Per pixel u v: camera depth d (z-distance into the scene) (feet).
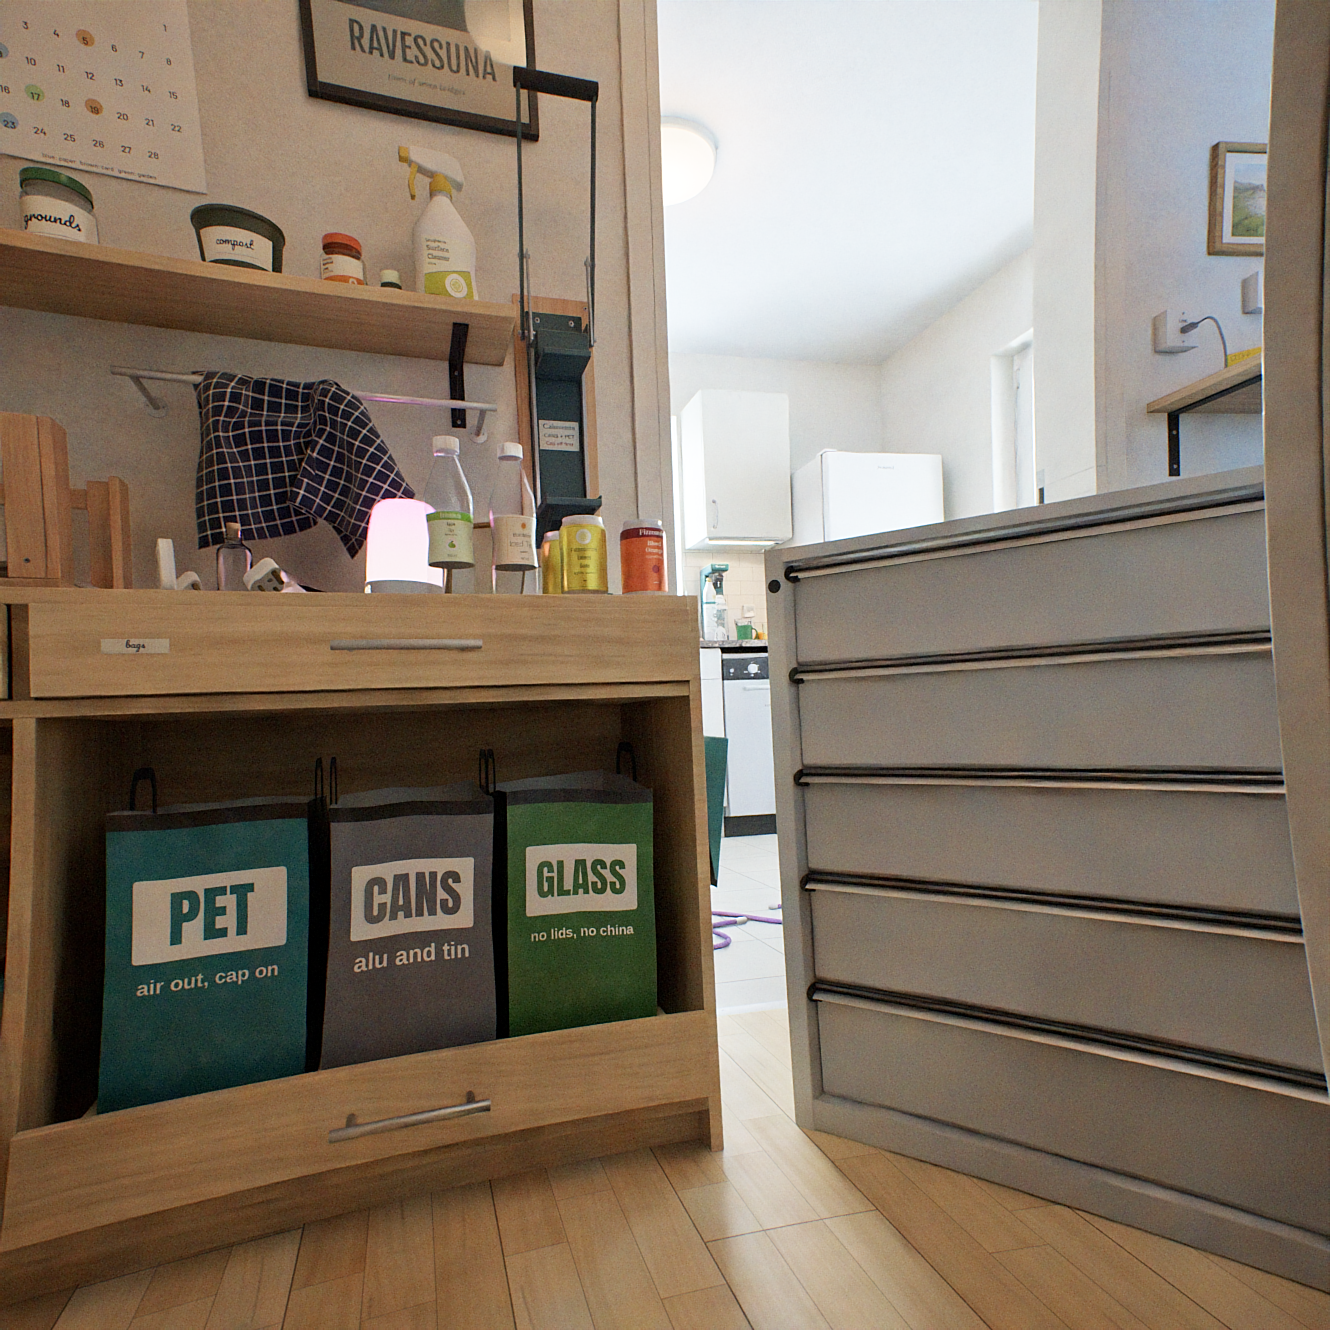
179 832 3.489
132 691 3.304
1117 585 3.439
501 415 5.152
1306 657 1.038
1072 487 6.382
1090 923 3.481
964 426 14.187
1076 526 3.511
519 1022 3.789
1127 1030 3.424
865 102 9.808
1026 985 3.603
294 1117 3.380
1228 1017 3.265
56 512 3.491
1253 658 3.223
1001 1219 3.394
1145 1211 3.352
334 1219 3.557
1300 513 1.043
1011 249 12.923
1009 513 3.587
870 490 13.819
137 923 3.430
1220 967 3.273
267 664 3.422
